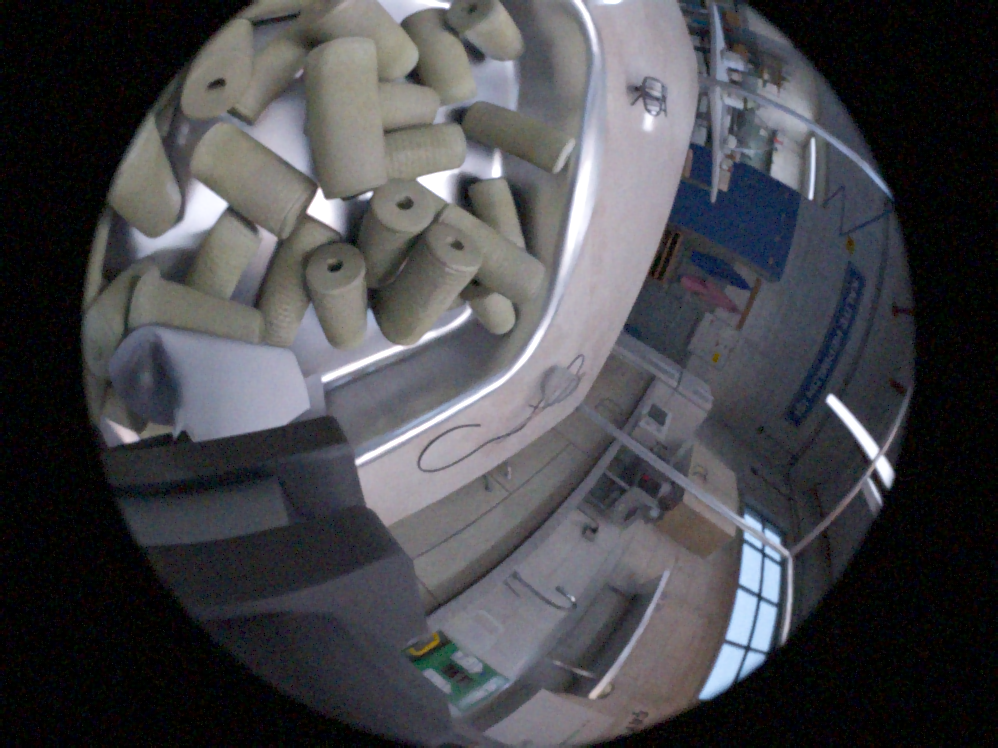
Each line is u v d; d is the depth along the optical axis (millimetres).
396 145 81
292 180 57
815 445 1417
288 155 69
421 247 85
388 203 77
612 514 1141
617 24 108
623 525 1094
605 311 481
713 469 1373
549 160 111
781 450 1885
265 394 61
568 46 78
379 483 246
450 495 679
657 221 476
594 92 94
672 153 371
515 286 121
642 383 1735
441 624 308
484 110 102
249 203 51
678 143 373
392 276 119
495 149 144
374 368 165
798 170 2073
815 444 1420
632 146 255
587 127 109
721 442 2246
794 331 1787
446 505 645
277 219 59
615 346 2105
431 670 332
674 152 377
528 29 76
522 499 730
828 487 948
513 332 197
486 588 419
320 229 83
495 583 436
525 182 152
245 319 63
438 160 93
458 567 482
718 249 2352
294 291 87
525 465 863
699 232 2265
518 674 381
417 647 439
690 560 931
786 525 981
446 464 336
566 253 158
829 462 1128
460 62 72
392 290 105
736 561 824
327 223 102
